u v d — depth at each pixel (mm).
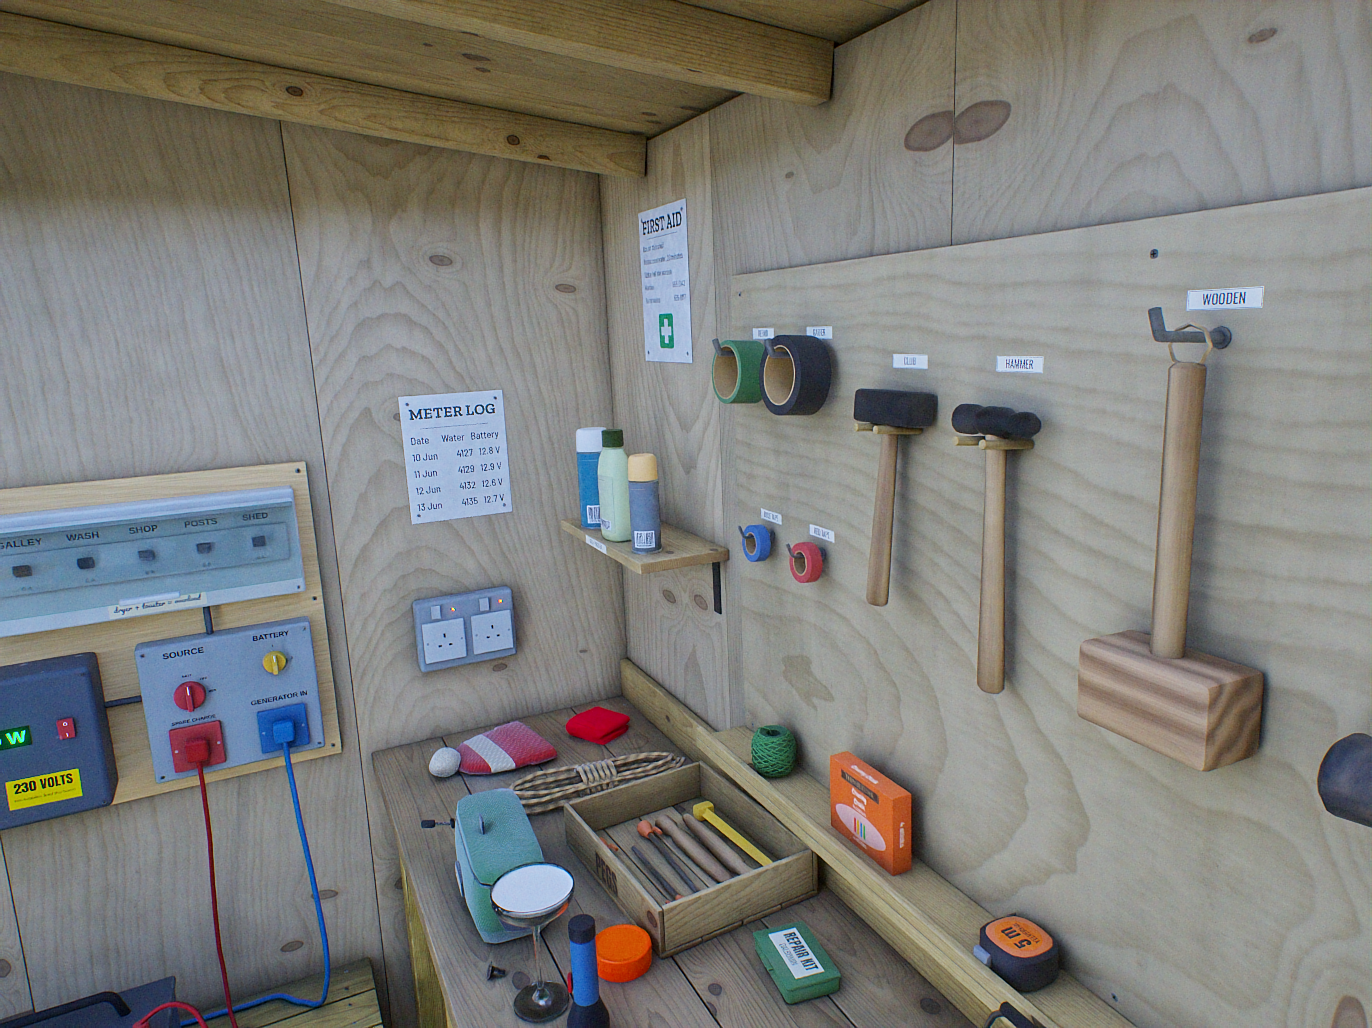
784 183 1305
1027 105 904
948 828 1132
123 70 1349
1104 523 865
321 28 1248
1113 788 897
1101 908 931
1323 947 734
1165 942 867
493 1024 1160
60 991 1754
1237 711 729
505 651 1976
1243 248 718
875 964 1234
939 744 1127
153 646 1666
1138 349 810
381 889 1987
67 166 1551
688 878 1409
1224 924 809
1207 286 748
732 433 1539
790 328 1311
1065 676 932
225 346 1690
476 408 1901
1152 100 787
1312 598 705
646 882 1418
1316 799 723
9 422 1574
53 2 1234
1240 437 738
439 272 1828
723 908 1299
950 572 1068
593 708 2003
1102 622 882
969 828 1097
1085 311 855
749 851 1467
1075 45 848
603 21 1036
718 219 1491
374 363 1804
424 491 1884
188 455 1694
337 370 1777
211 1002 1875
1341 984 726
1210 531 771
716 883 1408
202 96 1394
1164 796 846
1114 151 824
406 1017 2061
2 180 1518
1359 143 653
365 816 1946
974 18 952
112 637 1675
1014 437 953
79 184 1561
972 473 1015
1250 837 776
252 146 1658
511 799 1479
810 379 1191
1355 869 704
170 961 1828
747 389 1339
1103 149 834
